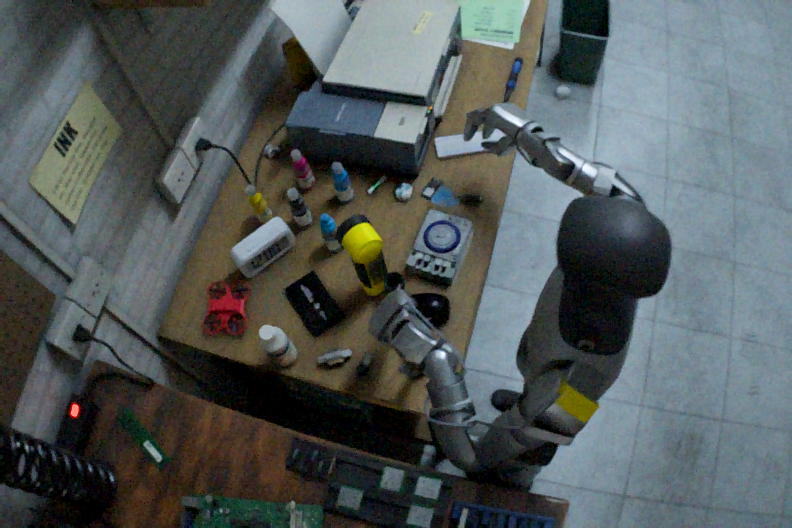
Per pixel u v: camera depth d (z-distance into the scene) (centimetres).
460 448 87.0
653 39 253.7
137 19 95.5
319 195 136.2
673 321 193.0
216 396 160.3
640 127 230.6
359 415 163.2
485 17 158.4
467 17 159.0
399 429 166.4
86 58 85.8
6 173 74.6
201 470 92.3
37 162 81.0
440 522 85.7
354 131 127.3
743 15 260.4
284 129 146.2
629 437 177.3
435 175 135.8
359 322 121.5
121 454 94.2
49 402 92.6
